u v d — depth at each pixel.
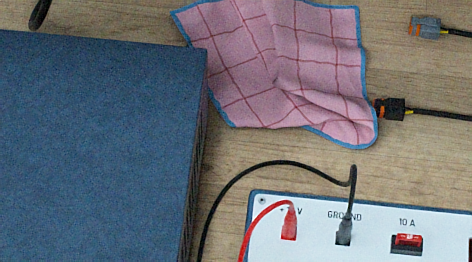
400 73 1.093
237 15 1.121
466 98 1.081
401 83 1.088
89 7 1.126
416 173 1.043
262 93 1.077
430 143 1.058
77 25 1.116
